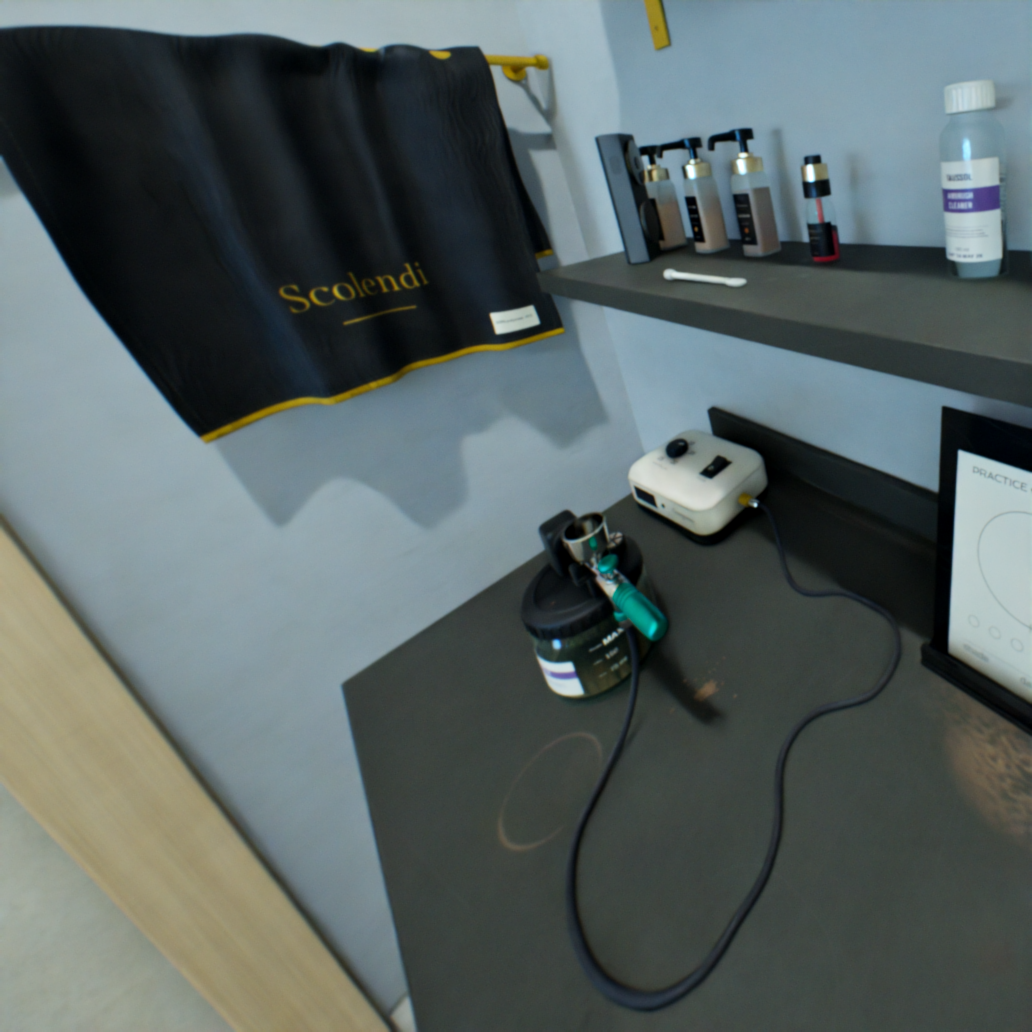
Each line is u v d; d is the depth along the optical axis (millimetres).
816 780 320
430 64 596
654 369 818
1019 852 278
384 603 666
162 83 452
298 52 520
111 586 496
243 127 492
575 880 288
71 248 414
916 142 391
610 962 257
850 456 565
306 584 606
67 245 412
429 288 628
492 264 654
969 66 348
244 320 512
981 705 350
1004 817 292
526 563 534
